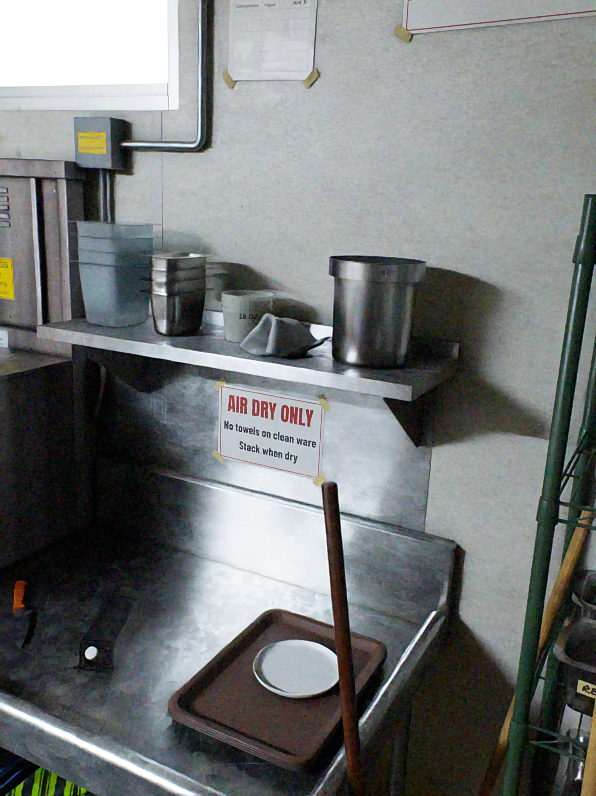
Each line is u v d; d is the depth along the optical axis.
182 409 1.958
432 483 1.668
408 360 1.471
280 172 1.683
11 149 2.046
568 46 1.364
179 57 1.743
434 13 1.457
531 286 1.479
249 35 1.645
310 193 1.659
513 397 1.542
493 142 1.457
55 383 1.928
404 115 1.526
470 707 1.744
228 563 1.954
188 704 1.393
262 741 1.310
